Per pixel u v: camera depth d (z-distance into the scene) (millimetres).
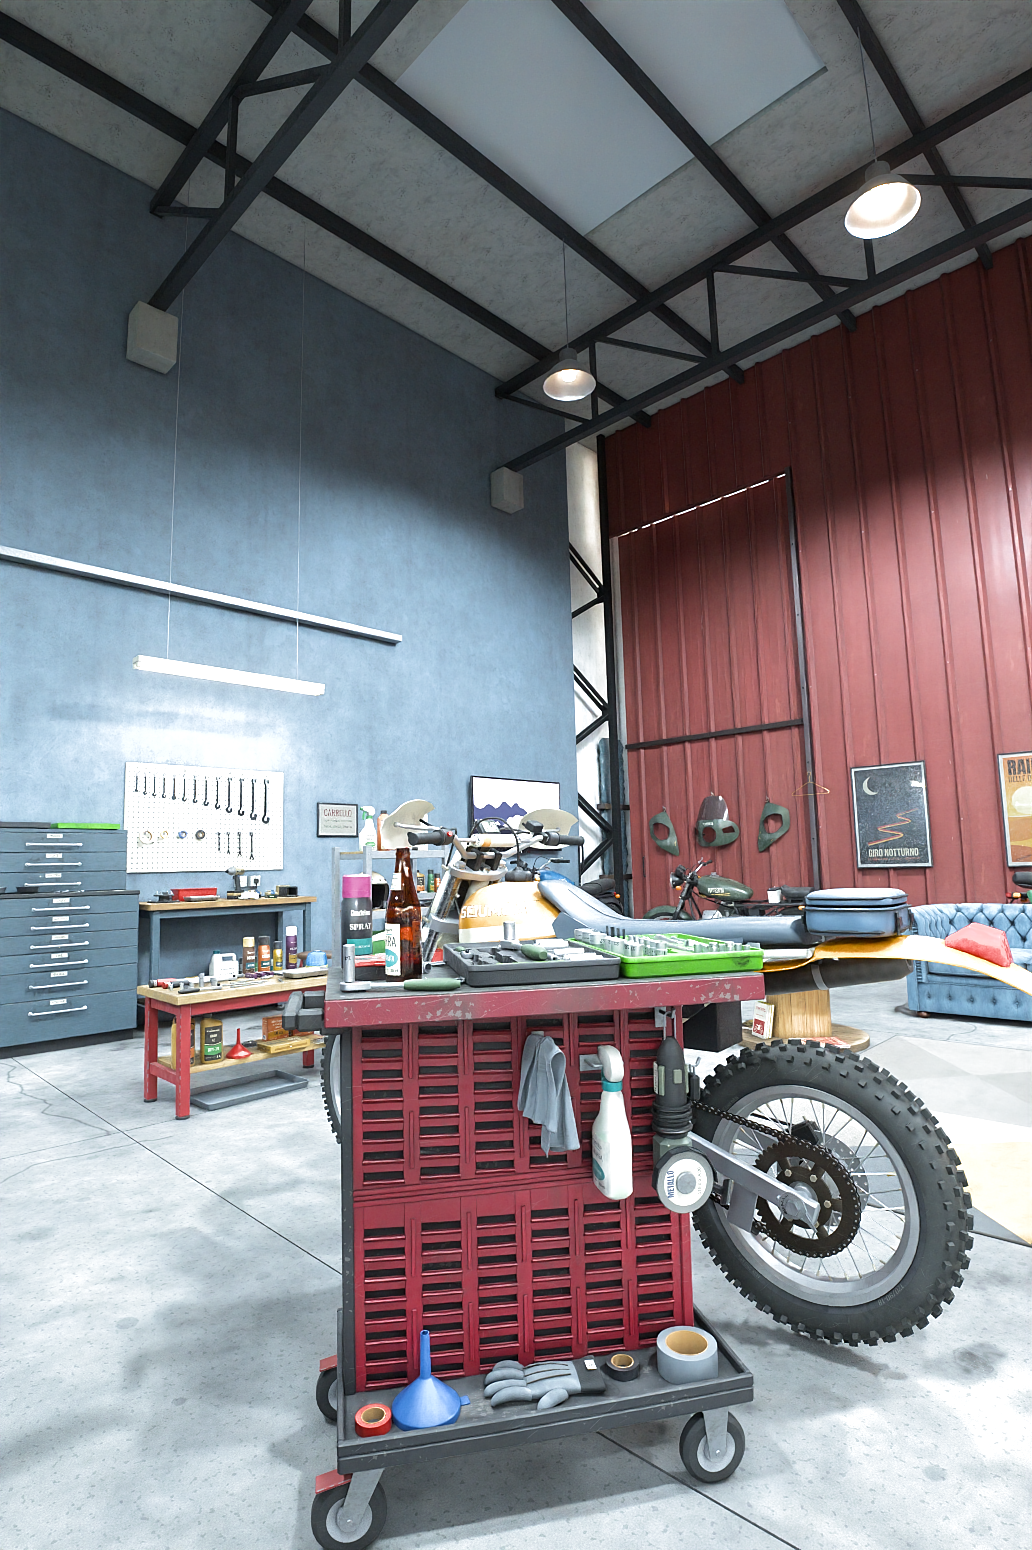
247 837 6452
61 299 5797
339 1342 1510
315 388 7377
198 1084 4126
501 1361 1429
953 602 7386
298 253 7193
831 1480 1369
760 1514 1301
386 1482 1400
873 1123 1708
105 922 5156
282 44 5252
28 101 5557
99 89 5358
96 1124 3477
